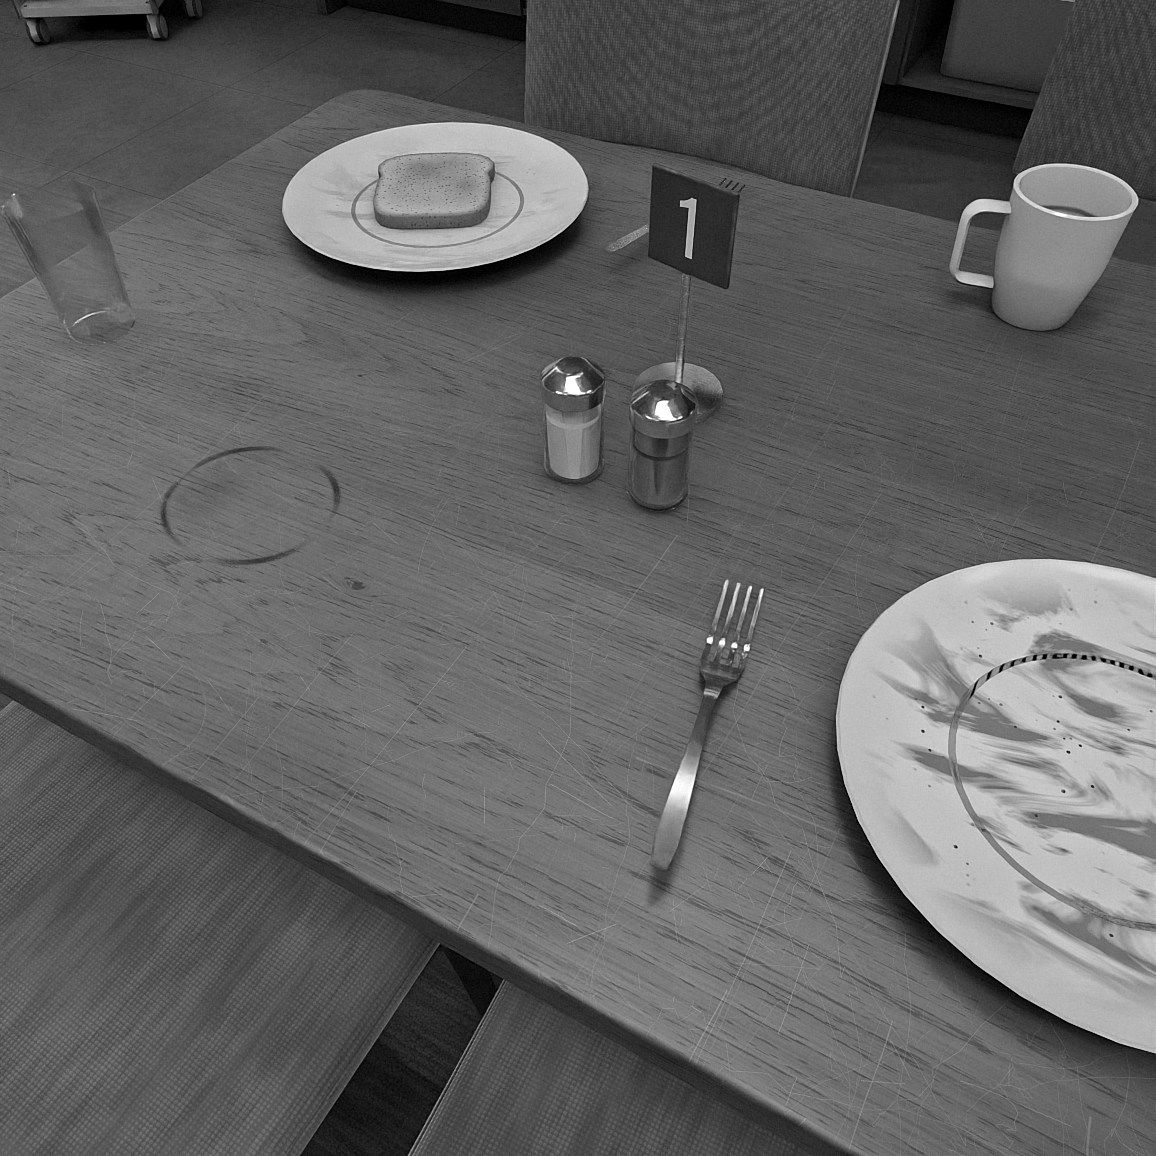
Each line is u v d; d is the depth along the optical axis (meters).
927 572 0.593
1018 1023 0.419
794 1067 0.409
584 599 0.582
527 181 0.904
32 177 2.547
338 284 0.817
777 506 0.633
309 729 0.524
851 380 0.720
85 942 0.718
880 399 0.704
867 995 0.428
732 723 0.523
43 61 3.068
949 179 2.467
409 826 0.485
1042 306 0.736
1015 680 0.523
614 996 0.429
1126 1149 0.387
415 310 0.789
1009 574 0.560
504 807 0.491
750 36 1.180
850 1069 0.408
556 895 0.460
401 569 0.601
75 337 0.771
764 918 0.452
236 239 0.868
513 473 0.657
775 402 0.704
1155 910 0.439
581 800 0.493
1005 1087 0.403
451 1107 0.653
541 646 0.559
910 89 2.663
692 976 0.434
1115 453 0.662
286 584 0.594
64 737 0.841
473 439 0.681
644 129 1.302
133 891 0.743
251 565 0.605
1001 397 0.704
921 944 0.442
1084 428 0.680
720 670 0.540
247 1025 0.682
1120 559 0.597
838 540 0.612
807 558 0.602
